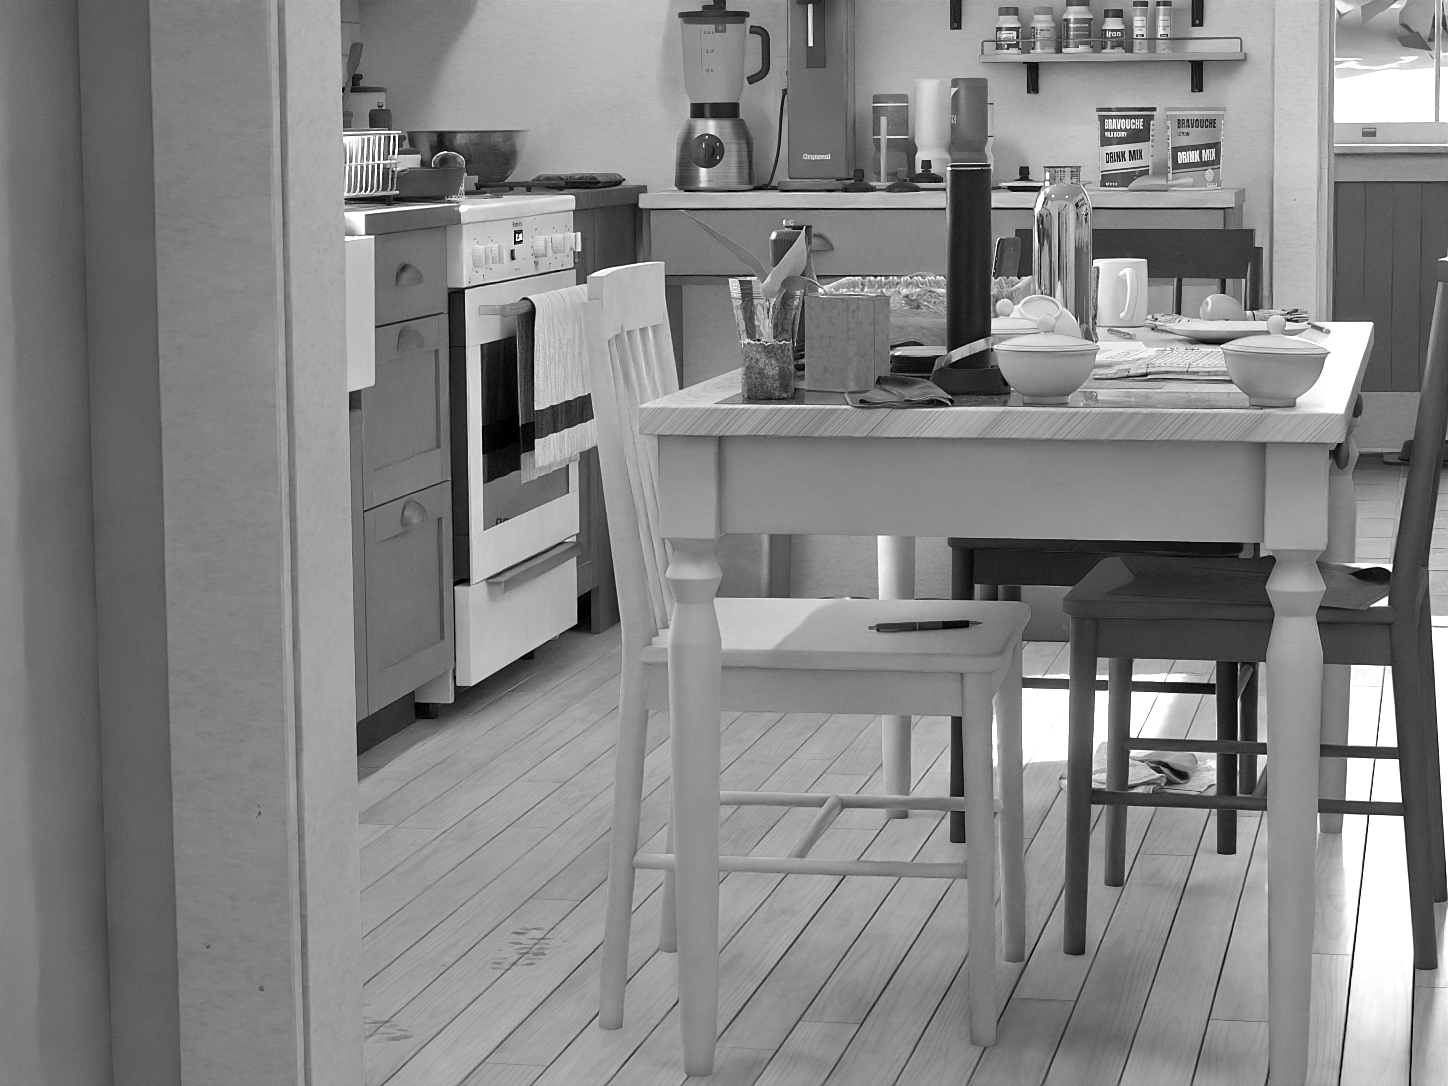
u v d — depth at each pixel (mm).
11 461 2299
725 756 5621
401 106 7270
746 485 3662
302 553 2423
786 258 3661
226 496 2399
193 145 2371
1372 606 4139
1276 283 6907
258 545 2399
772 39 7081
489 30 7207
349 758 2536
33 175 2325
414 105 7263
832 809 4184
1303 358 3513
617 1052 3853
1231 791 4830
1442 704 6039
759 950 4317
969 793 3830
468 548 5918
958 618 4070
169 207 2381
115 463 2434
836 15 6883
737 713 6020
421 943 4370
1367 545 8237
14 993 2318
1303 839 3571
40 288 2341
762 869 3896
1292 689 3547
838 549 7172
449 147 6948
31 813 2342
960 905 4552
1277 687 3555
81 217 2409
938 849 4897
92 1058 2456
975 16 6986
